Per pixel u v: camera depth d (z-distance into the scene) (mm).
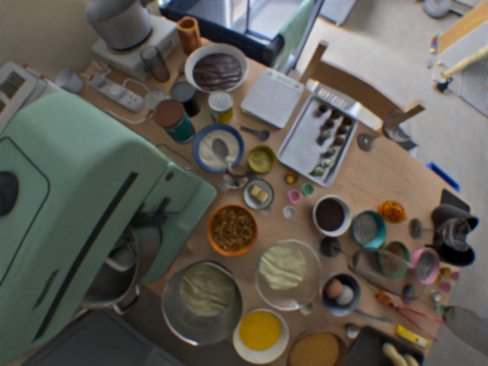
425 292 383
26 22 344
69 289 142
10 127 103
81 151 103
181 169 258
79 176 100
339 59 1409
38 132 102
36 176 96
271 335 357
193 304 360
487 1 1157
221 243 372
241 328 361
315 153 456
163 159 187
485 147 1264
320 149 458
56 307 133
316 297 390
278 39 552
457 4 1555
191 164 443
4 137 101
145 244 261
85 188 108
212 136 442
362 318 377
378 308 381
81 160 100
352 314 380
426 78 1399
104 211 139
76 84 461
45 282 108
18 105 264
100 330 791
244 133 468
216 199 436
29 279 93
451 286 383
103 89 470
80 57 532
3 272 84
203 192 403
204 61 493
